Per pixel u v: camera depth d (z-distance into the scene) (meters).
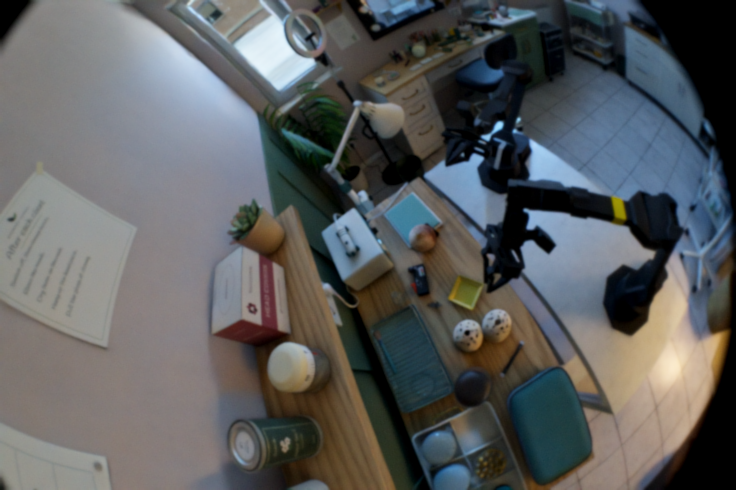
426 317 0.711
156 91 0.522
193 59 1.045
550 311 0.538
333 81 1.633
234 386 0.314
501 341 0.556
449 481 0.413
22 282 0.104
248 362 0.367
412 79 1.323
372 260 0.767
